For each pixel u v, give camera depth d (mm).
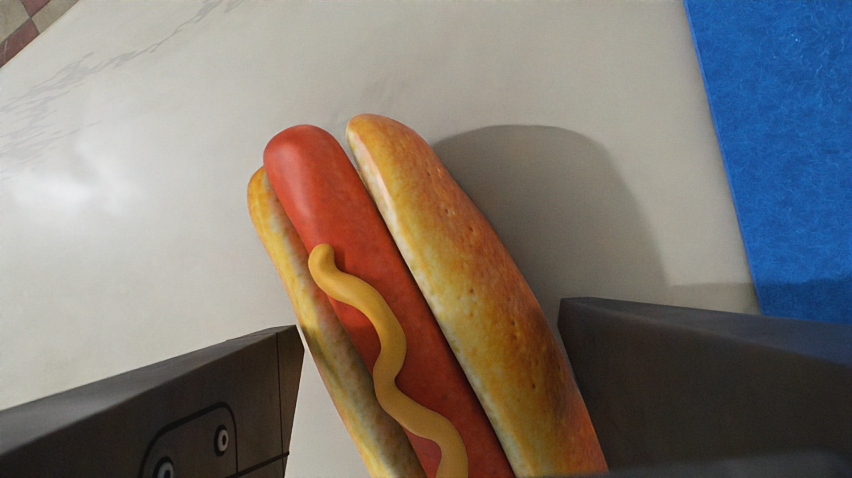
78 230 177
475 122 141
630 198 134
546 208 140
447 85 142
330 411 163
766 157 123
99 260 176
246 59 155
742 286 131
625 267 137
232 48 155
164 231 169
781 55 120
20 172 180
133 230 172
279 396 102
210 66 158
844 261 122
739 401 54
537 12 134
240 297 165
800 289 125
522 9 135
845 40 117
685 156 130
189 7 157
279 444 100
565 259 140
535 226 141
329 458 165
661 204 133
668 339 68
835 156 120
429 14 140
